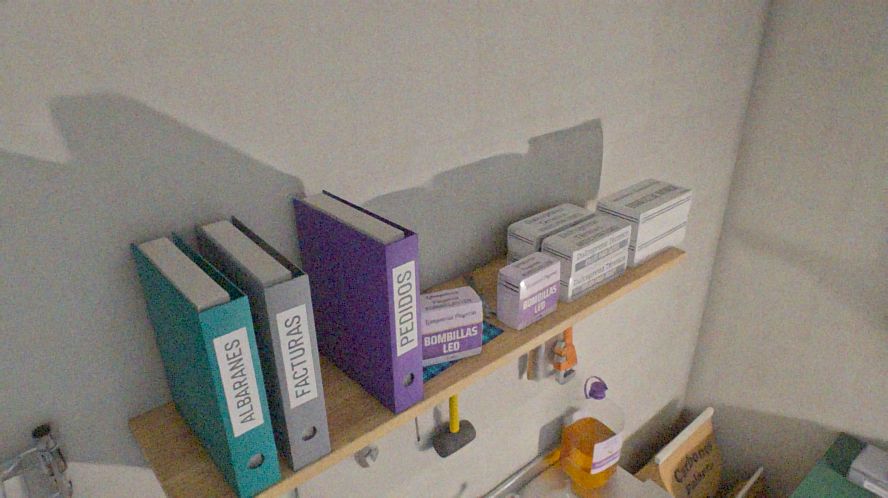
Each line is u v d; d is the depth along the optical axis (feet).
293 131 3.185
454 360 3.506
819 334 6.824
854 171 6.070
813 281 6.700
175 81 2.722
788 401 7.354
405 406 3.137
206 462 2.843
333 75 3.227
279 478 2.731
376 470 4.497
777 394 7.438
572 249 3.919
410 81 3.570
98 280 2.795
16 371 2.698
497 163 4.311
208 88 2.827
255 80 2.960
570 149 4.818
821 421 7.110
